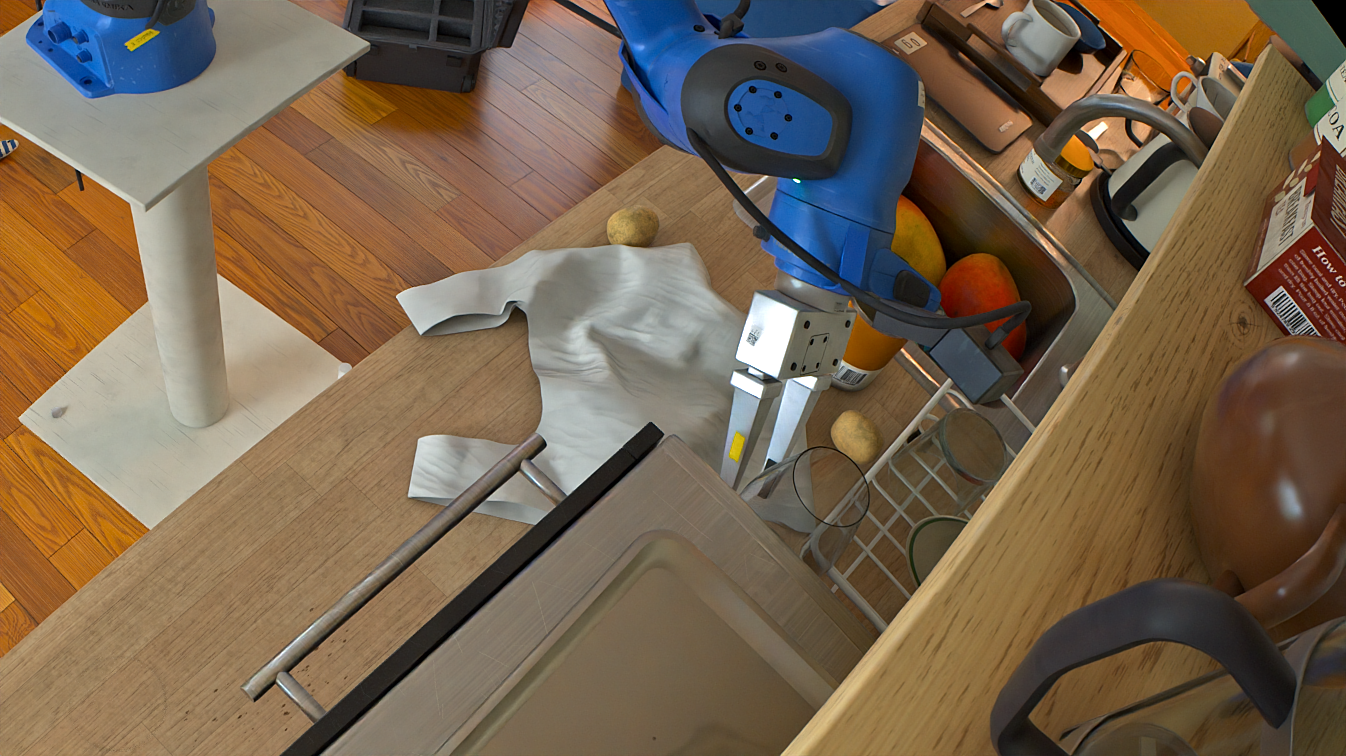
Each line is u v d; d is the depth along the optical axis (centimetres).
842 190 58.8
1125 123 98.9
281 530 86.0
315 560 85.5
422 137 201.4
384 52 195.1
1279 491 26.6
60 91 101.3
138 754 82.0
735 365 87.8
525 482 86.0
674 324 87.4
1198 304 37.1
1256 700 18.4
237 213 195.8
